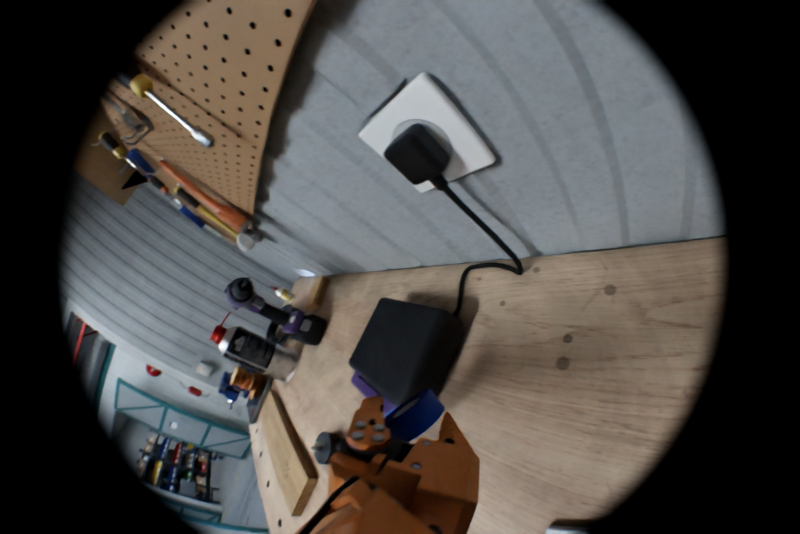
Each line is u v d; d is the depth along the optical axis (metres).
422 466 0.075
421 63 0.116
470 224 0.246
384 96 0.142
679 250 0.111
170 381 2.153
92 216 0.757
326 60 0.126
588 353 0.143
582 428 0.114
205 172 0.356
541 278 0.216
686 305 0.093
